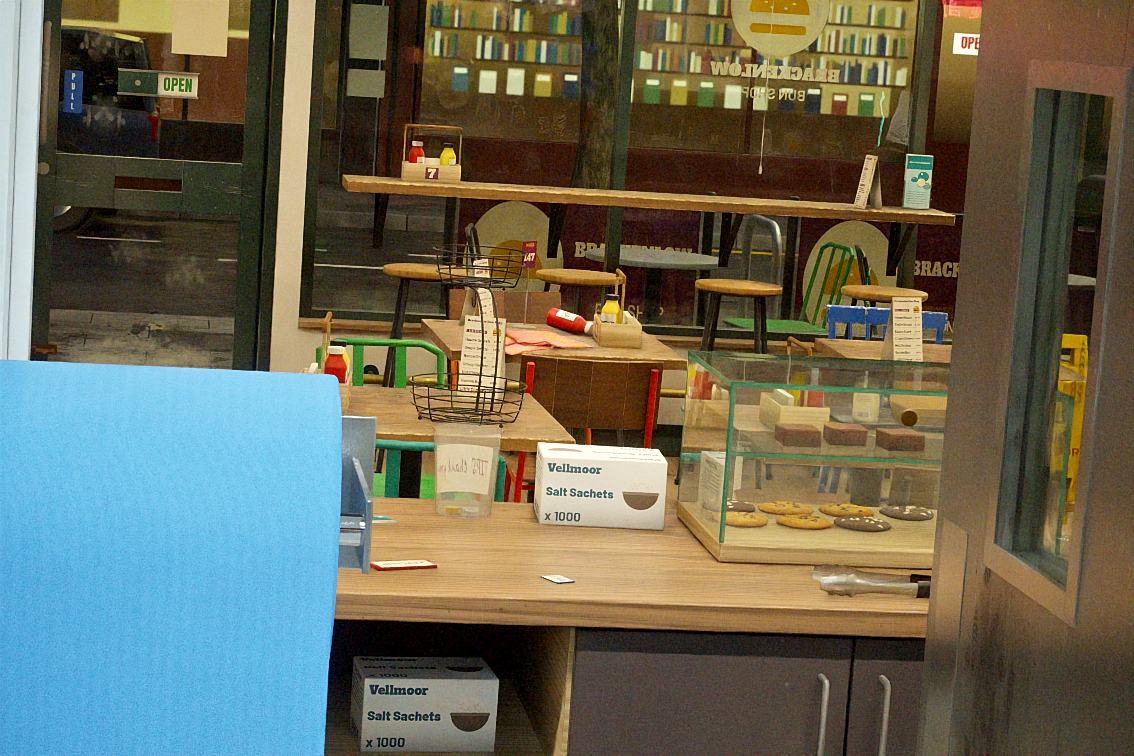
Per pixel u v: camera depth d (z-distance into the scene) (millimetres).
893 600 3752
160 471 1301
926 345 8298
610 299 7736
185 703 1309
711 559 3951
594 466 4125
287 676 1314
